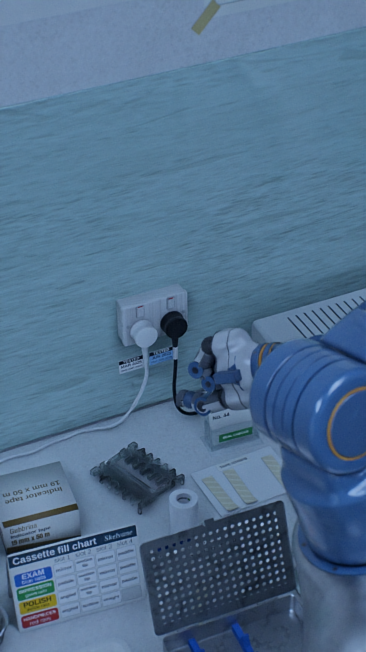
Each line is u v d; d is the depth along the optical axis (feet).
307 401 4.107
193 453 7.099
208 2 6.178
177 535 5.870
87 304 6.838
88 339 6.972
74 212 6.486
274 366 4.280
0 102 6.010
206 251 6.979
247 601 6.074
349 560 4.423
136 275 6.868
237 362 5.478
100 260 6.716
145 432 7.244
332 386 4.079
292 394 4.166
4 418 7.031
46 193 6.357
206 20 6.224
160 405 7.427
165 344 7.223
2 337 6.725
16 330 6.738
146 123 6.377
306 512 4.378
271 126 6.705
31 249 6.500
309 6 6.430
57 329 6.846
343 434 4.138
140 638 6.096
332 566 4.480
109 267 6.765
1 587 6.364
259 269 7.209
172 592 5.925
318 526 4.386
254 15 6.325
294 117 6.735
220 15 6.244
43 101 6.077
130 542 6.149
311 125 6.810
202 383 5.613
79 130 6.241
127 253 6.764
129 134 6.370
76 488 6.900
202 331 7.286
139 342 6.891
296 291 7.419
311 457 4.146
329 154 6.968
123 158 6.432
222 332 5.536
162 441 7.182
